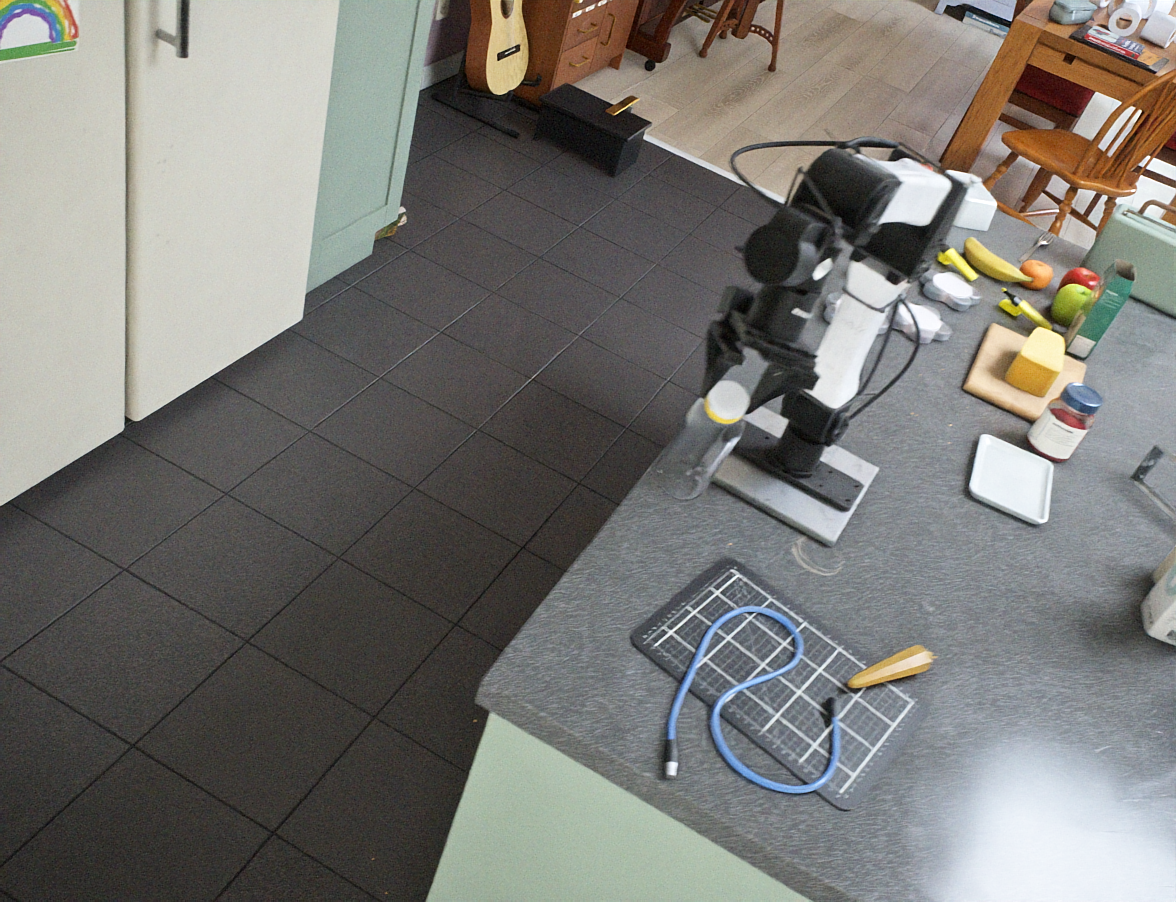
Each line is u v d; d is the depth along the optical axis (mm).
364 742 2174
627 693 1236
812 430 1502
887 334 1448
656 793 1168
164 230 2355
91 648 2177
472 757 2210
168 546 2409
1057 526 1688
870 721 1295
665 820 1191
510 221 3836
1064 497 1752
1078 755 1345
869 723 1292
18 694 2070
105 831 1923
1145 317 2326
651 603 1348
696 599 1370
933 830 1206
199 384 2815
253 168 2527
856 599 1449
